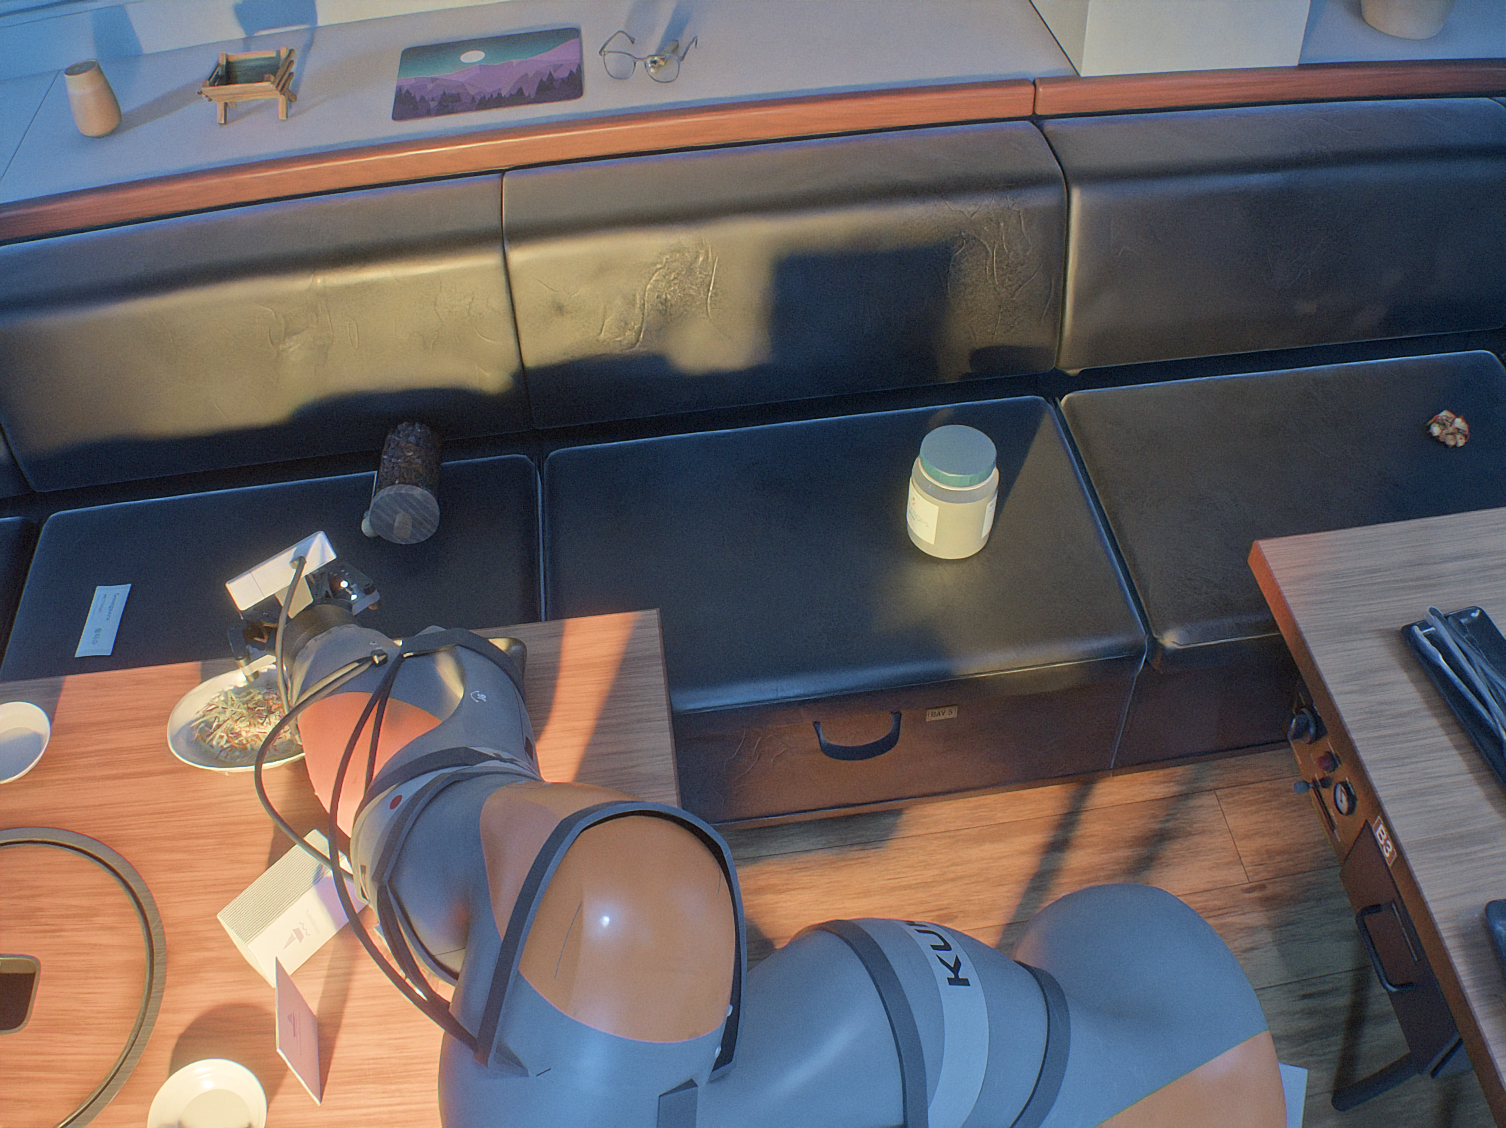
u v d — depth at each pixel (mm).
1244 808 2218
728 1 2395
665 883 643
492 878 678
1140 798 2246
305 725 1015
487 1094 628
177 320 2007
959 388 2355
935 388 2349
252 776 1465
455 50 2315
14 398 2043
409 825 785
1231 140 2102
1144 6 2071
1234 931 2065
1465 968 1232
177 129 2198
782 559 2024
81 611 2014
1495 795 1363
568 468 2186
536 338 2092
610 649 1568
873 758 2063
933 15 2325
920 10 2341
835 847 2217
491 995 630
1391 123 2130
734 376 2172
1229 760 2286
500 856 683
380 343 2068
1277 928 2062
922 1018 724
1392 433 2148
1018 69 2179
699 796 2081
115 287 1984
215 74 2185
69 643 1971
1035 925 920
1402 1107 1842
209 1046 1247
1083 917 894
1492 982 1218
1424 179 2083
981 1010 746
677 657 1910
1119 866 2161
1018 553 2009
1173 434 2168
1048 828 2218
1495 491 2045
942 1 2363
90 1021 1266
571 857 645
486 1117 629
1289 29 2120
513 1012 625
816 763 2055
